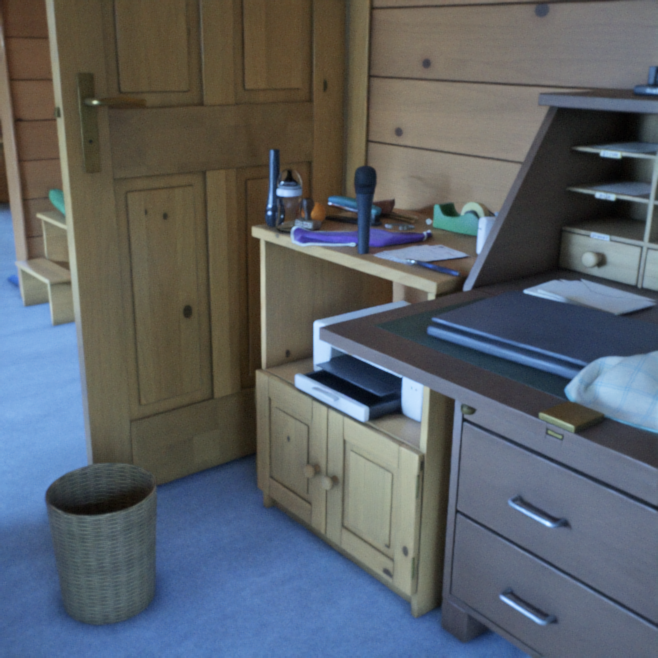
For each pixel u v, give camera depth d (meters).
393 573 1.801
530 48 1.868
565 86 1.819
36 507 2.205
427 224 2.028
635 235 1.565
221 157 2.156
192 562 1.981
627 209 1.727
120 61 1.928
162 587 1.890
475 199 2.076
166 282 2.156
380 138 2.302
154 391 2.220
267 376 2.047
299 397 1.953
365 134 2.331
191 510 2.199
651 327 1.227
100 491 1.884
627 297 1.439
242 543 2.058
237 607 1.826
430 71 2.112
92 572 1.713
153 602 1.839
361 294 2.225
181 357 2.245
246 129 2.181
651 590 1.340
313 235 1.815
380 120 2.288
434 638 1.742
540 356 1.137
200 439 2.351
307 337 2.144
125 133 1.975
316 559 1.999
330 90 2.319
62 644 1.710
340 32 2.289
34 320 3.662
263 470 2.148
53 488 1.783
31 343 3.386
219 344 2.307
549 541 1.487
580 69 1.781
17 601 1.838
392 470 1.744
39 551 2.017
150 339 2.170
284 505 2.100
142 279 2.110
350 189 2.422
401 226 1.956
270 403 2.071
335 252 1.751
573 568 1.456
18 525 2.123
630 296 1.445
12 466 2.413
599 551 1.405
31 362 3.188
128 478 1.876
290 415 2.009
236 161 2.187
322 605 1.837
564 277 1.598
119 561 1.719
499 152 1.990
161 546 2.042
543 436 0.990
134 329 2.141
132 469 1.866
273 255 2.006
